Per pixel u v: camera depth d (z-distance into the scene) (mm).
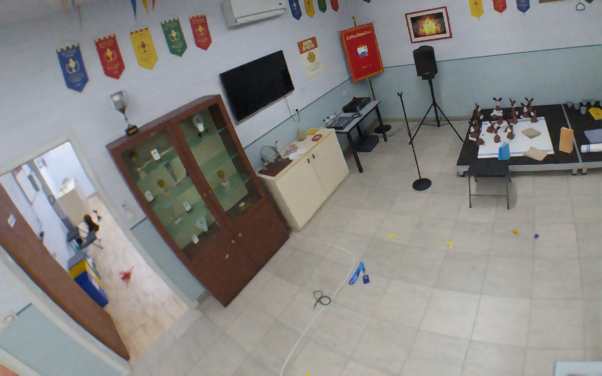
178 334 1389
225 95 2576
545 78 3948
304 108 3687
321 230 2781
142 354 1089
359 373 1234
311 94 3845
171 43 2034
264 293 1965
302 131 3603
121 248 2414
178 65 2102
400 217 2795
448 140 4171
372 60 4744
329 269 2227
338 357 1363
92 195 3928
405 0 4370
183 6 2150
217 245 1880
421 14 4344
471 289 1782
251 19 2766
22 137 789
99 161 1323
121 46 1587
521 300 1563
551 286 1586
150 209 1426
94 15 1349
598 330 1111
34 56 904
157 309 1601
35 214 1423
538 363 1065
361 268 2201
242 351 1355
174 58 2065
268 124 3082
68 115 1136
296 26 3654
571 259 1744
